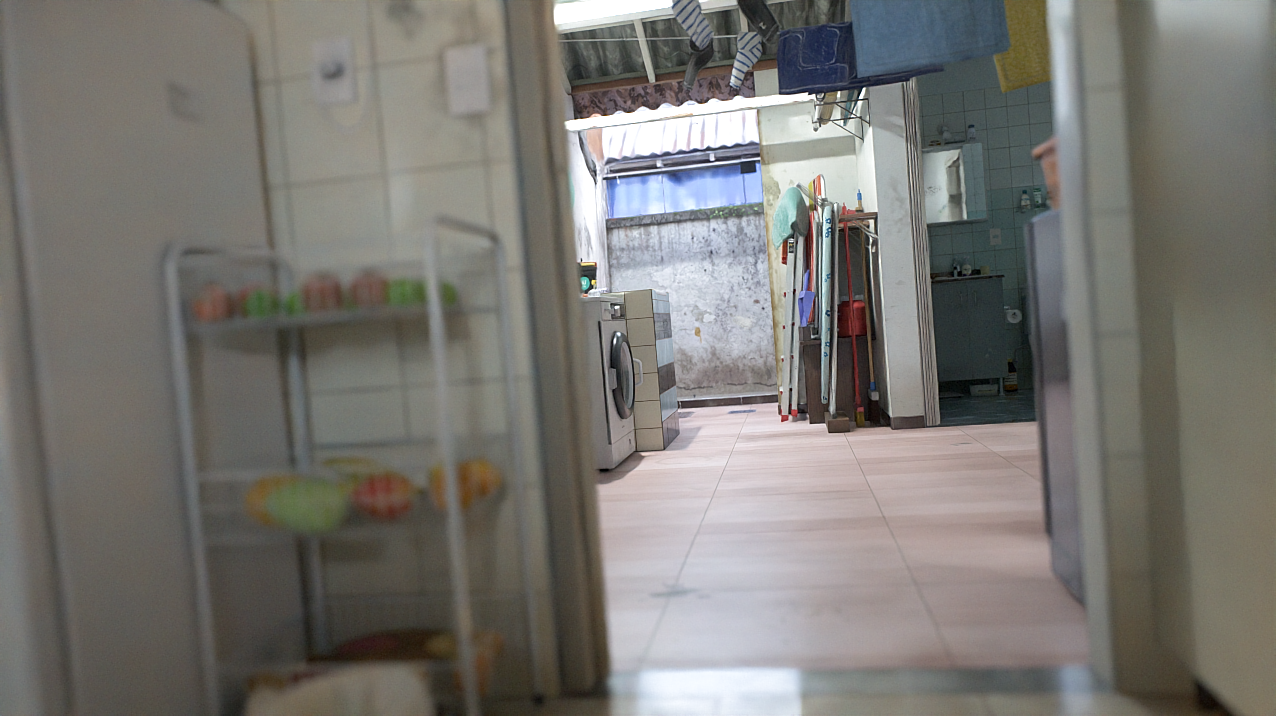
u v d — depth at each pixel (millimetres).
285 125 1681
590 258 6575
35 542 1101
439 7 1616
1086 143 1438
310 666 1338
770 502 3242
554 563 1656
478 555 1657
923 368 4882
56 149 1178
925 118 6632
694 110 5687
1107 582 1470
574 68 6121
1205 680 1283
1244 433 1118
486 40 1604
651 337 4830
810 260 5686
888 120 4851
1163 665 1457
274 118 1684
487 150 1614
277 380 1643
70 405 1170
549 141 1633
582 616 1622
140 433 1290
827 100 4938
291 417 1710
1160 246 1326
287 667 1345
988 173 6575
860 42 3022
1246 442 1115
